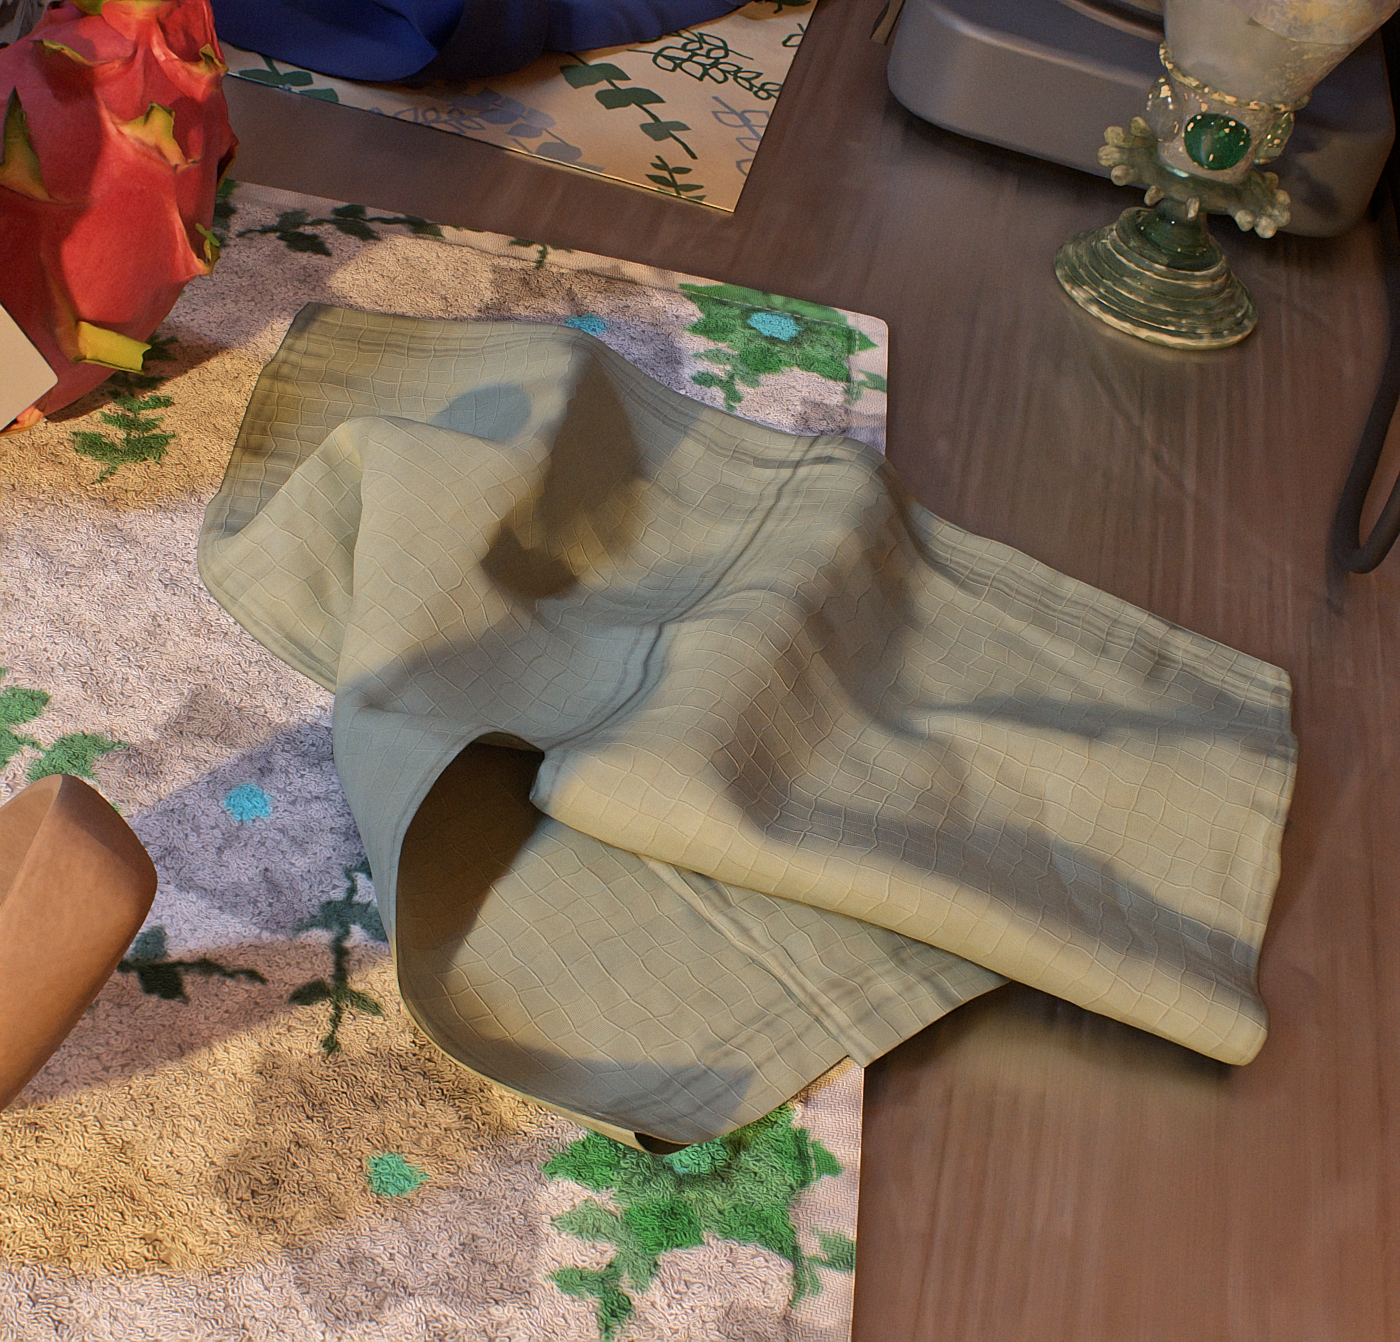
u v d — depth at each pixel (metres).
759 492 0.588
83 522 0.532
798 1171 0.431
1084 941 0.470
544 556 0.535
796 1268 0.414
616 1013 0.448
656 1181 0.423
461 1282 0.398
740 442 0.607
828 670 0.519
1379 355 0.734
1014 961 0.469
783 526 0.567
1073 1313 0.424
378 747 0.466
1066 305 0.713
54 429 0.556
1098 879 0.506
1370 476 0.661
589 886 0.471
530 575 0.530
